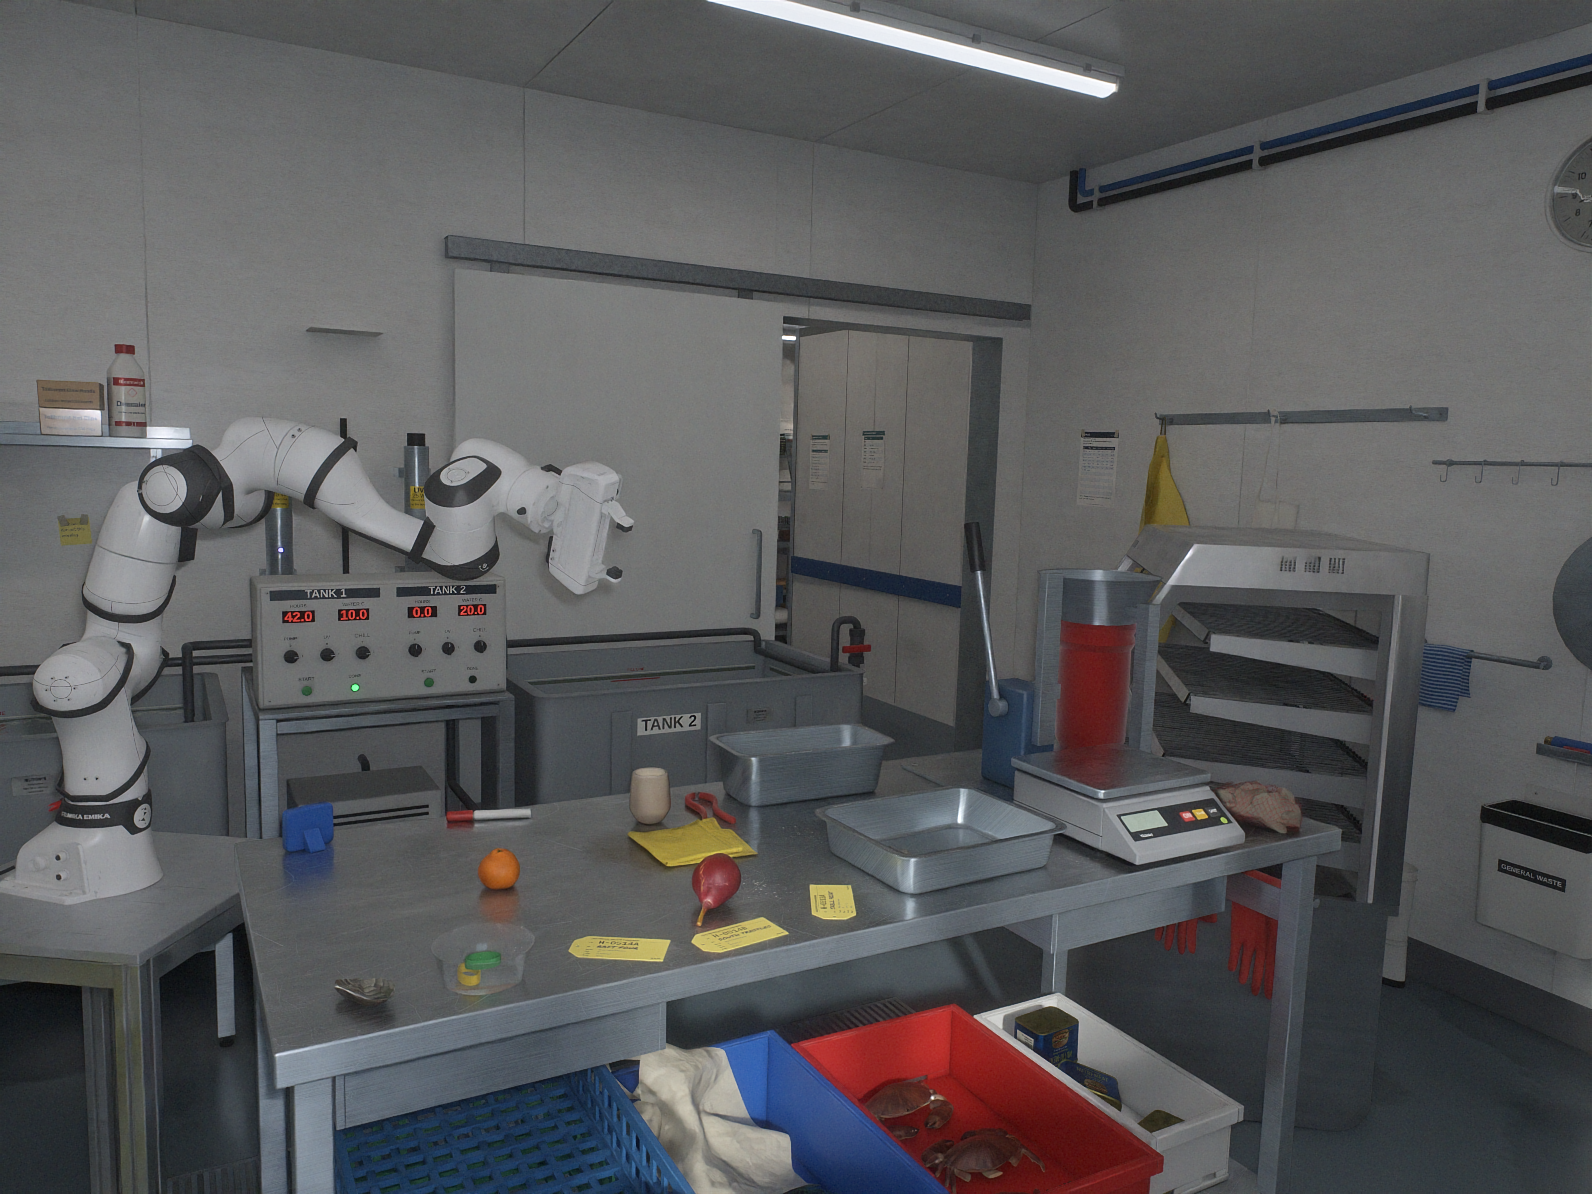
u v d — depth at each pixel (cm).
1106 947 267.0
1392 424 345.0
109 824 170.8
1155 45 318.6
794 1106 211.8
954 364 517.1
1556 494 305.0
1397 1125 265.6
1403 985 336.5
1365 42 311.9
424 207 360.8
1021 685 214.2
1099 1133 202.4
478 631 306.2
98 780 169.8
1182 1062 266.7
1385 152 344.2
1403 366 341.3
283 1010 123.3
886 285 448.3
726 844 178.9
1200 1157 206.7
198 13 315.5
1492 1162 252.3
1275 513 374.9
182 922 162.7
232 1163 239.2
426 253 362.7
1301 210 369.9
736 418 416.6
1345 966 257.7
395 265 358.6
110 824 170.9
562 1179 166.2
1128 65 335.0
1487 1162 252.3
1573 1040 305.1
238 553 346.1
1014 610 499.8
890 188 444.1
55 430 301.3
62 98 311.8
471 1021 124.2
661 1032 155.3
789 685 351.0
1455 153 325.7
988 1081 230.7
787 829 188.5
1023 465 493.3
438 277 365.4
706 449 412.1
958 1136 220.3
